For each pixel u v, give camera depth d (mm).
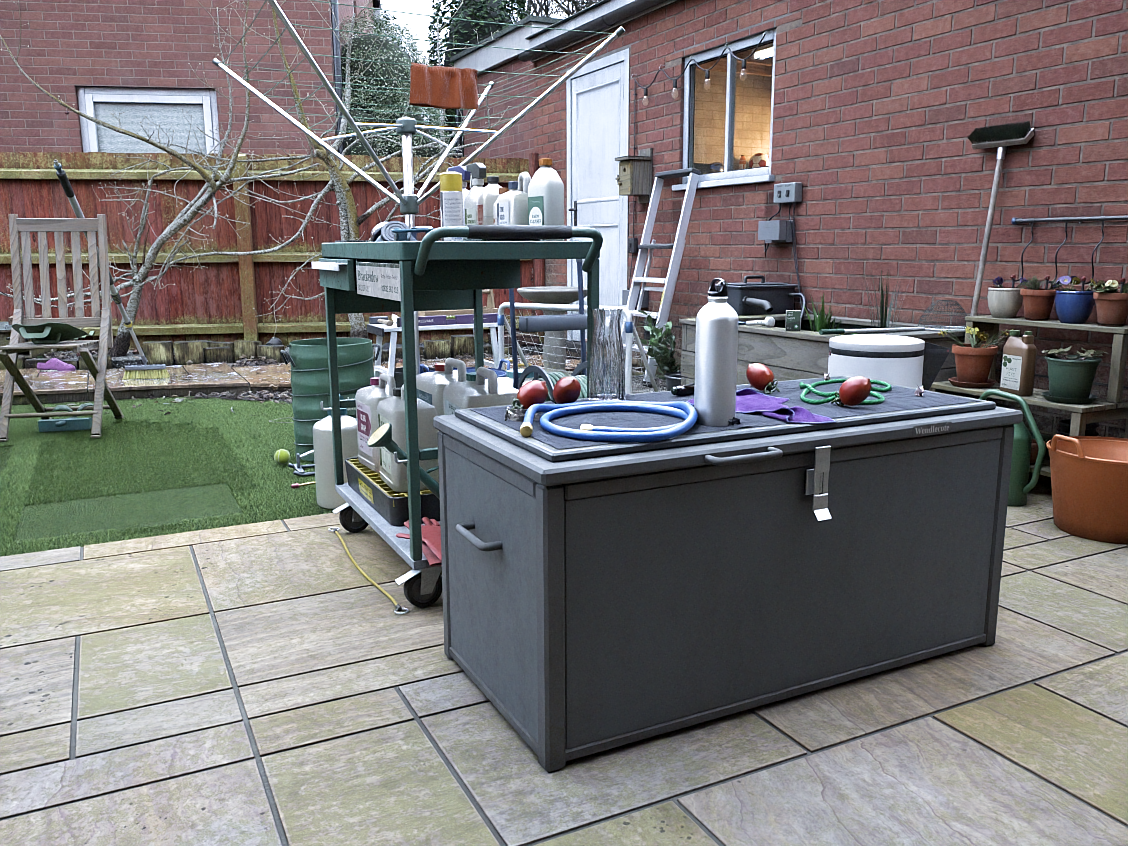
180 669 1999
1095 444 3080
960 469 1954
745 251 5253
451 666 2008
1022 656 2046
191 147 8381
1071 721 1767
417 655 2063
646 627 1643
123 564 2662
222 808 1503
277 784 1569
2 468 3890
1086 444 3084
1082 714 1793
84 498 3407
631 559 1603
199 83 8227
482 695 1877
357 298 2892
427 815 1482
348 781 1575
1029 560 2668
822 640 1851
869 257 4414
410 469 2194
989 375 3781
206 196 6682
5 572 2600
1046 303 3453
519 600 1644
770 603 1770
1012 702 1841
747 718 1781
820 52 4584
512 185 2528
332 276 2652
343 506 2925
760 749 1672
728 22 5205
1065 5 3432
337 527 2980
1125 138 3281
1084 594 2408
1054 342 3594
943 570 1984
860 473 1821
